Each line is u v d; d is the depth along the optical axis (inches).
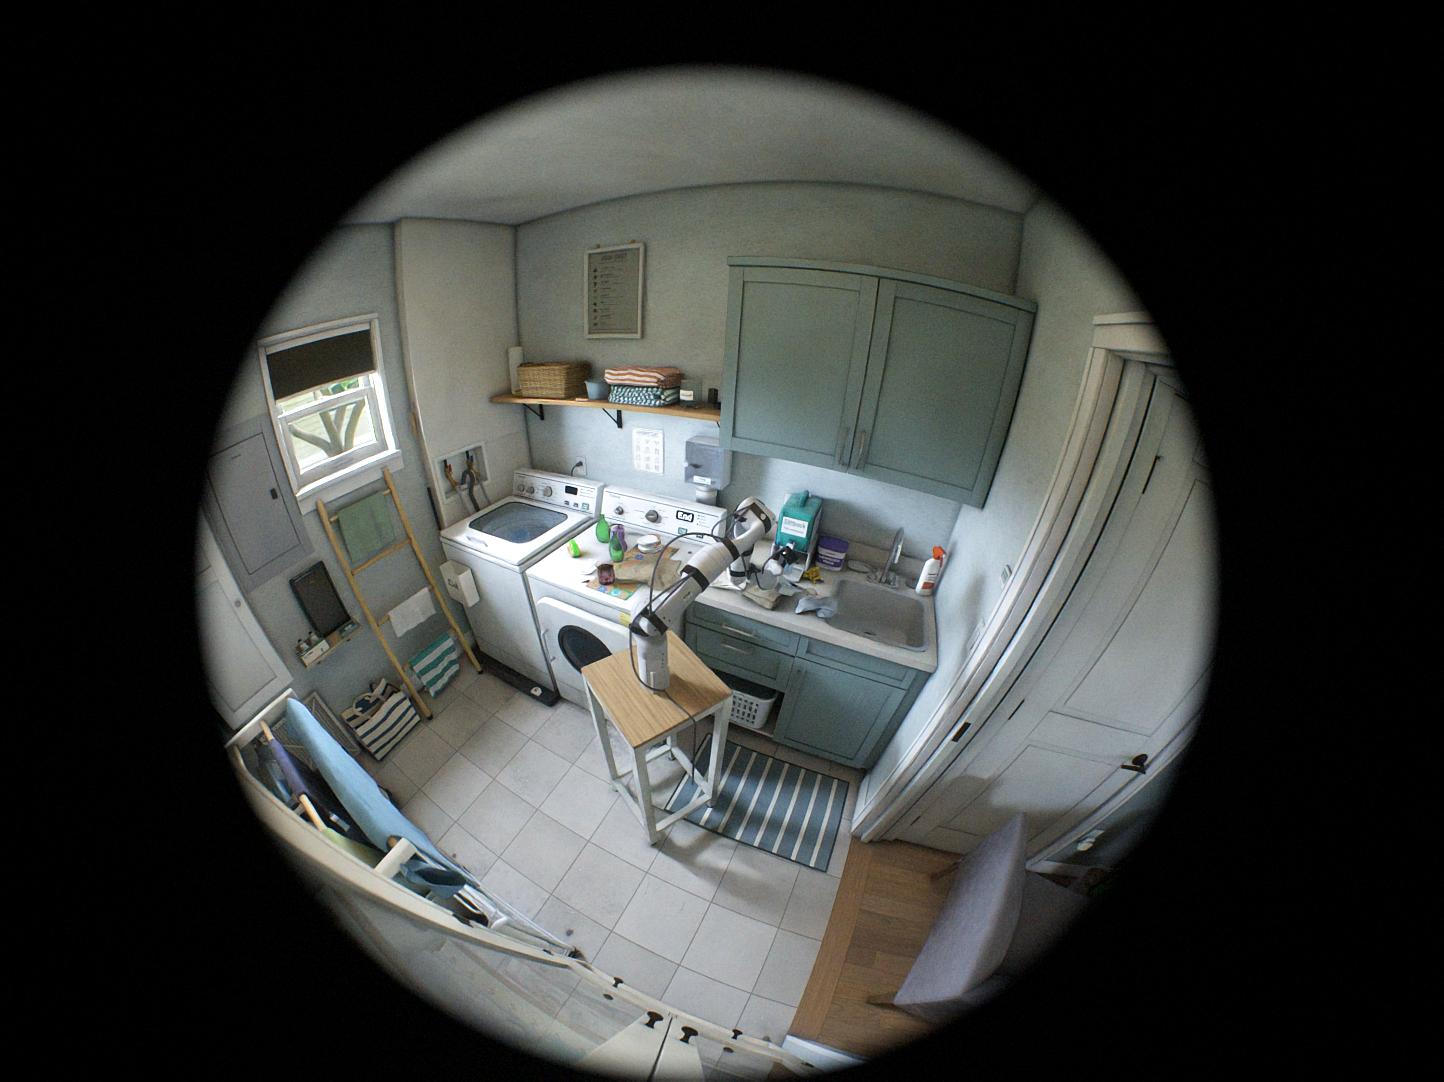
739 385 55.68
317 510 53.09
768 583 59.45
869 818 58.68
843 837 63.26
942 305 38.61
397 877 29.56
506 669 93.16
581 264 65.95
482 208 50.11
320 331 42.17
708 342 66.03
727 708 50.45
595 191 51.13
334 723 61.10
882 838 62.01
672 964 44.36
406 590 76.76
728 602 63.00
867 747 67.41
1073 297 23.72
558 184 45.74
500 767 71.03
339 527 58.31
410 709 73.16
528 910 48.80
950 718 41.93
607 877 55.86
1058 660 33.92
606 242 61.75
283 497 45.90
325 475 54.81
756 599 62.75
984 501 49.33
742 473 76.96
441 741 73.56
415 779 64.75
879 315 42.69
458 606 92.51
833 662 60.82
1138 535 24.56
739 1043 23.59
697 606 66.79
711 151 36.83
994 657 35.82
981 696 37.63
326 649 55.17
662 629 42.40
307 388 44.64
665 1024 20.20
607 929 48.27
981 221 37.50
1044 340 31.61
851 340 46.11
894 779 51.98
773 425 56.81
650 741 43.30
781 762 77.16
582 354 77.03
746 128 29.84
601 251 62.43
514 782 68.77
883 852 60.12
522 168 37.13
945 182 33.29
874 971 41.99
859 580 70.08
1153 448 20.42
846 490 69.95
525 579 70.25
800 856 60.40
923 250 44.08
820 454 55.85
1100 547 26.52
